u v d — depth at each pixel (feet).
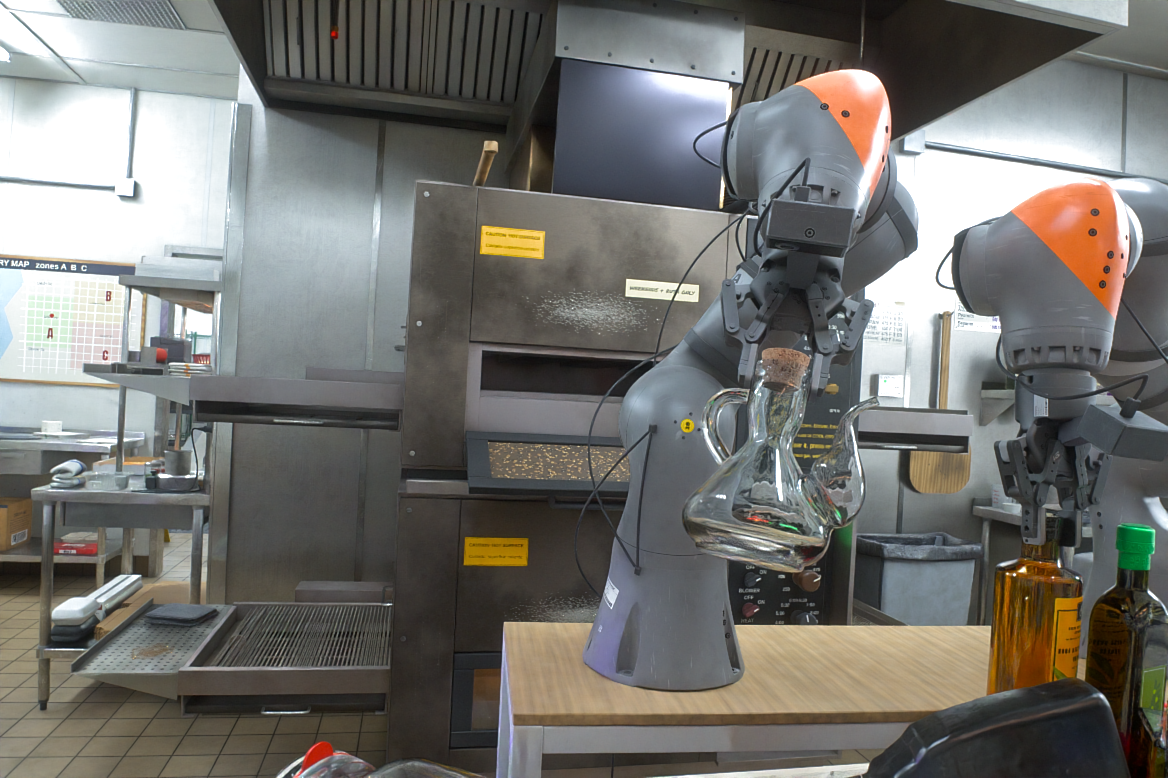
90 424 15.911
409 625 6.249
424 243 6.240
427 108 9.941
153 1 12.052
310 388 6.751
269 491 9.926
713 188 6.846
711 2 9.701
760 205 2.454
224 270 9.740
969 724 2.144
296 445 9.990
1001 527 12.214
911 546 10.656
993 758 2.106
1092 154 12.515
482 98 10.050
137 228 16.056
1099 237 2.442
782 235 2.031
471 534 6.345
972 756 2.114
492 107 10.019
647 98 6.648
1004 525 12.226
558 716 3.110
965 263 2.715
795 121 2.426
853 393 7.049
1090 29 6.652
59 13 12.596
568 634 4.148
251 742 9.107
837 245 2.000
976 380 12.083
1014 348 2.595
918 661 3.963
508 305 6.386
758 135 2.512
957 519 12.041
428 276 6.249
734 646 3.648
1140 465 3.995
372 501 10.197
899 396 11.669
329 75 9.614
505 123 10.371
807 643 4.192
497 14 9.480
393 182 10.205
